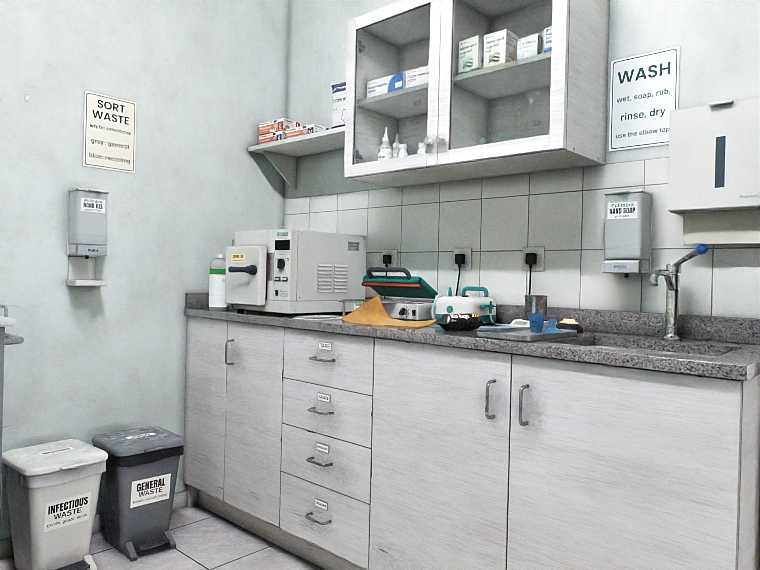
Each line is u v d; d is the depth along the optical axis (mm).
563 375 1495
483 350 1656
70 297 2345
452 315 1868
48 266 2284
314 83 2964
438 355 1756
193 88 2715
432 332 1796
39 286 2262
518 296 2182
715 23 1763
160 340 2623
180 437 2364
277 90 3062
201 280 2765
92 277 2399
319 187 2928
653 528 1346
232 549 2310
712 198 1655
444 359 1742
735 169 1618
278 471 2251
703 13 1785
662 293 1848
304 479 2153
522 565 1563
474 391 1671
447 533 1726
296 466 2181
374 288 2444
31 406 2250
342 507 2018
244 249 2439
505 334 1624
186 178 2699
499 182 2242
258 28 2968
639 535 1366
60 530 2050
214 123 2798
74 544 2093
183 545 2334
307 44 3004
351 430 1994
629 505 1382
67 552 2077
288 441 2214
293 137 2691
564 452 1490
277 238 2364
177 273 2676
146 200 2563
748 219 1645
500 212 2238
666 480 1329
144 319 2568
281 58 3077
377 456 1913
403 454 1841
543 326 1945
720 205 1641
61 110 2306
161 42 2598
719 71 1754
